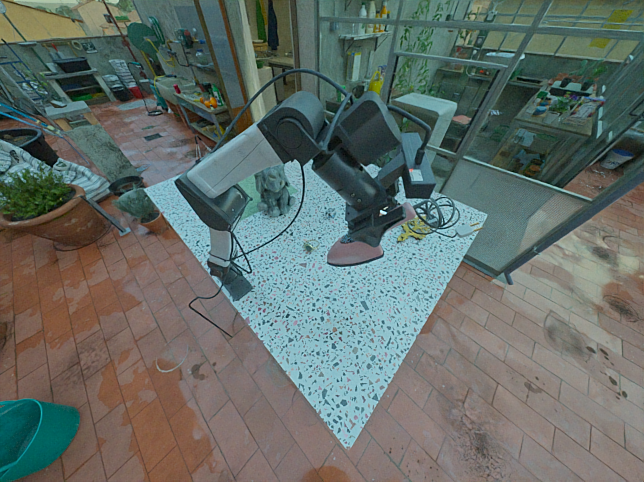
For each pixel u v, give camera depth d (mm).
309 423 1075
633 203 2289
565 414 1097
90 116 2077
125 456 991
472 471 963
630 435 1040
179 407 1116
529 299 1532
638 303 1511
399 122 2297
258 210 932
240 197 421
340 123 234
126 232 1968
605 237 1947
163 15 2910
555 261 1762
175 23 2809
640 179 879
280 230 855
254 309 634
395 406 1122
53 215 1549
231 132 3153
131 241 1899
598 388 1172
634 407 1115
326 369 530
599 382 1191
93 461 979
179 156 2964
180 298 1532
